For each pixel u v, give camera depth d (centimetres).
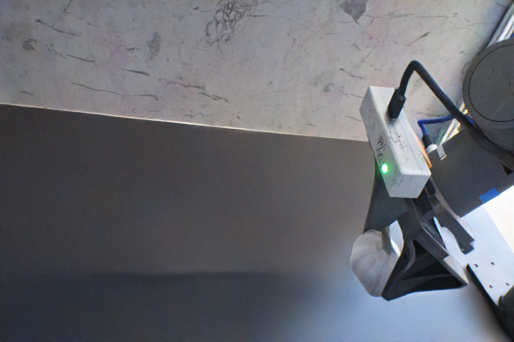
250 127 104.6
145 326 69.5
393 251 50.4
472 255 97.7
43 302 68.1
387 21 96.1
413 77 105.5
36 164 83.3
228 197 90.0
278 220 89.6
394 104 40.6
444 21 98.8
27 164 82.8
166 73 93.0
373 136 42.0
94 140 90.4
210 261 79.6
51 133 88.8
